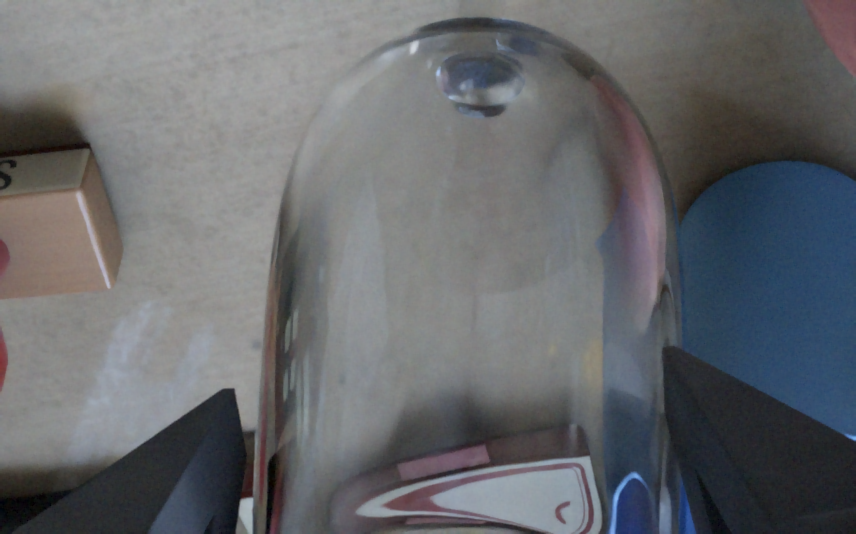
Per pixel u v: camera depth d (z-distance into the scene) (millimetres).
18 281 447
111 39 426
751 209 421
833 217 416
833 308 389
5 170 438
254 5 419
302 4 419
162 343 485
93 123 442
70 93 436
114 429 506
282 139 443
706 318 399
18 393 499
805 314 388
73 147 444
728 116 433
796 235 410
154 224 460
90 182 436
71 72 433
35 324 483
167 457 216
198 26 423
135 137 444
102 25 424
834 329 383
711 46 421
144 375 493
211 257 466
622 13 416
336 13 420
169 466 213
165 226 461
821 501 185
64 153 439
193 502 215
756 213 419
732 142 437
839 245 407
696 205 439
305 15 420
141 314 479
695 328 401
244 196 454
